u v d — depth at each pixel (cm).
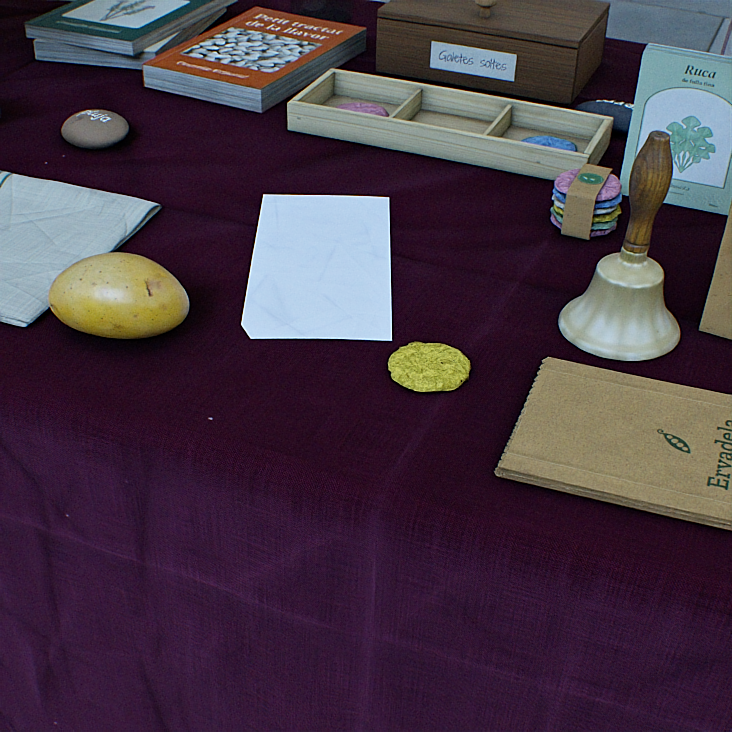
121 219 87.9
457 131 97.6
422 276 83.9
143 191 93.7
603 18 114.3
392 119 99.3
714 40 331.1
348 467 66.7
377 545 66.7
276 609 73.5
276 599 72.9
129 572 78.4
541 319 79.7
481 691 71.8
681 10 352.6
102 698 91.7
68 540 79.1
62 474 74.4
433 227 89.8
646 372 74.9
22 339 76.3
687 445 67.7
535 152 95.8
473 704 73.0
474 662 70.1
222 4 124.5
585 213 87.2
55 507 77.0
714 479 65.3
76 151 99.7
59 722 97.6
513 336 77.9
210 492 69.6
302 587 71.1
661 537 62.4
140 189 94.0
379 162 98.9
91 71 115.0
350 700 76.8
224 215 90.7
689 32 335.8
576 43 106.0
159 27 115.1
